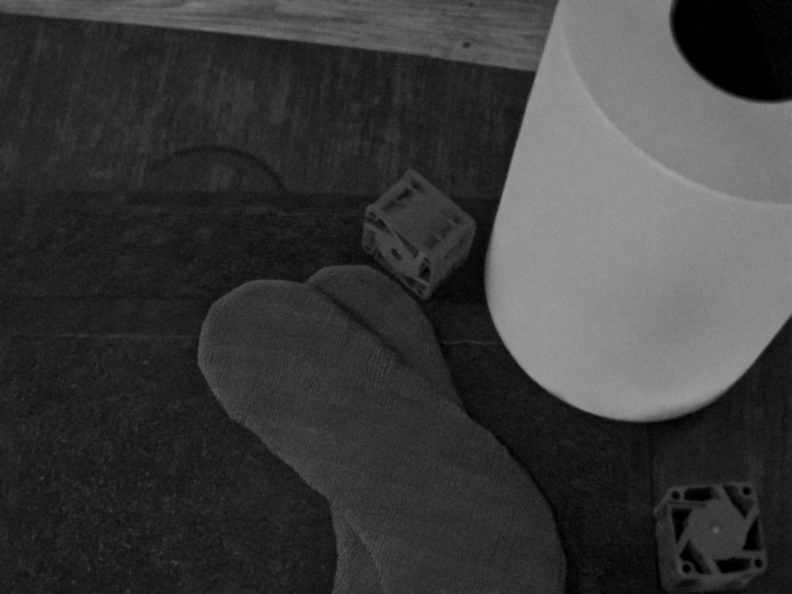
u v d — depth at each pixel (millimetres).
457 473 616
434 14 1769
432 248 620
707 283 504
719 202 453
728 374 601
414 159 683
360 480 615
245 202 670
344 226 666
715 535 601
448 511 611
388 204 626
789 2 481
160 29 704
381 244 644
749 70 525
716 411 645
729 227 465
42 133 686
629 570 618
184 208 669
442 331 651
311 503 627
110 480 629
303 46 702
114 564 617
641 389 602
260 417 627
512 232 584
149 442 634
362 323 644
